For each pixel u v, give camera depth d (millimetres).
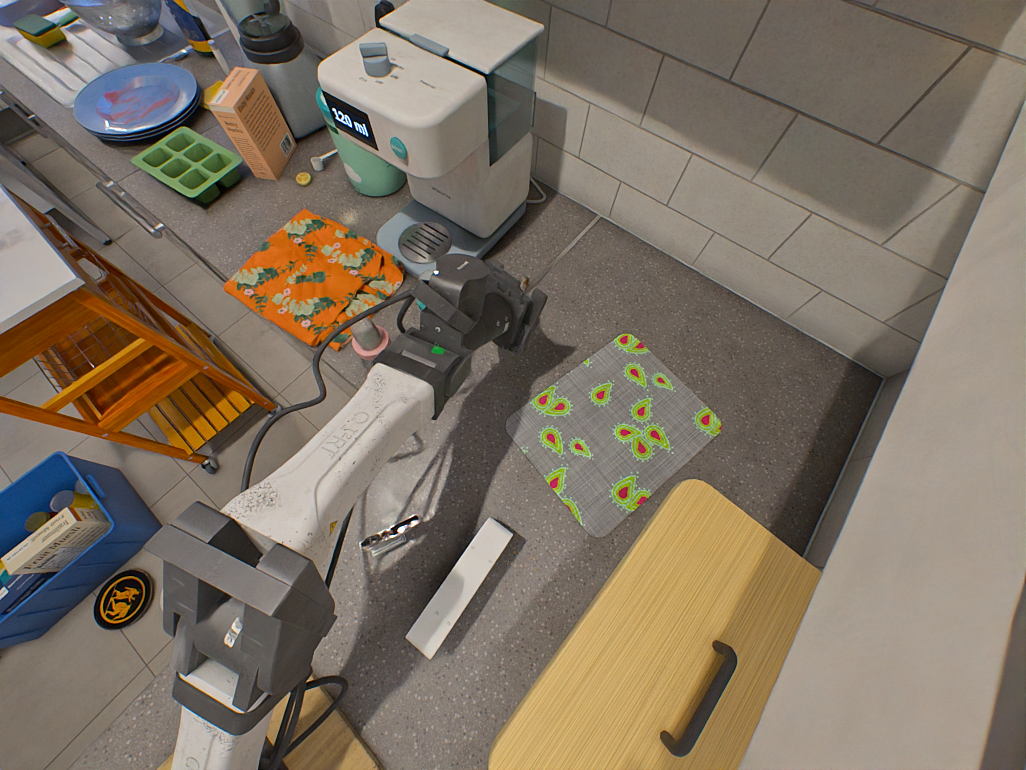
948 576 59
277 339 1701
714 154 573
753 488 581
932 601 58
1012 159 125
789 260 616
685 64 515
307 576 229
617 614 353
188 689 258
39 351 827
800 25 423
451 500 568
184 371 1121
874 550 73
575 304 707
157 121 837
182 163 795
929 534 66
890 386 631
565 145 727
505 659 492
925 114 412
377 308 374
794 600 360
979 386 77
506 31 503
